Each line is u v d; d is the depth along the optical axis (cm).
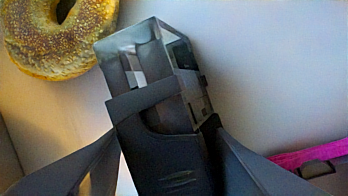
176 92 12.4
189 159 12.6
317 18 17.9
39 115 23.8
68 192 8.0
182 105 12.7
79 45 19.3
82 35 19.2
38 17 19.8
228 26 19.3
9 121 24.7
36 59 19.8
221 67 19.7
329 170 15.2
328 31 17.8
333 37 17.8
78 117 22.8
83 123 22.8
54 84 23.1
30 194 7.8
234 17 19.2
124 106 13.0
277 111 19.1
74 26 19.2
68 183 8.5
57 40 19.4
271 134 19.3
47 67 19.6
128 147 13.2
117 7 20.0
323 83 18.2
